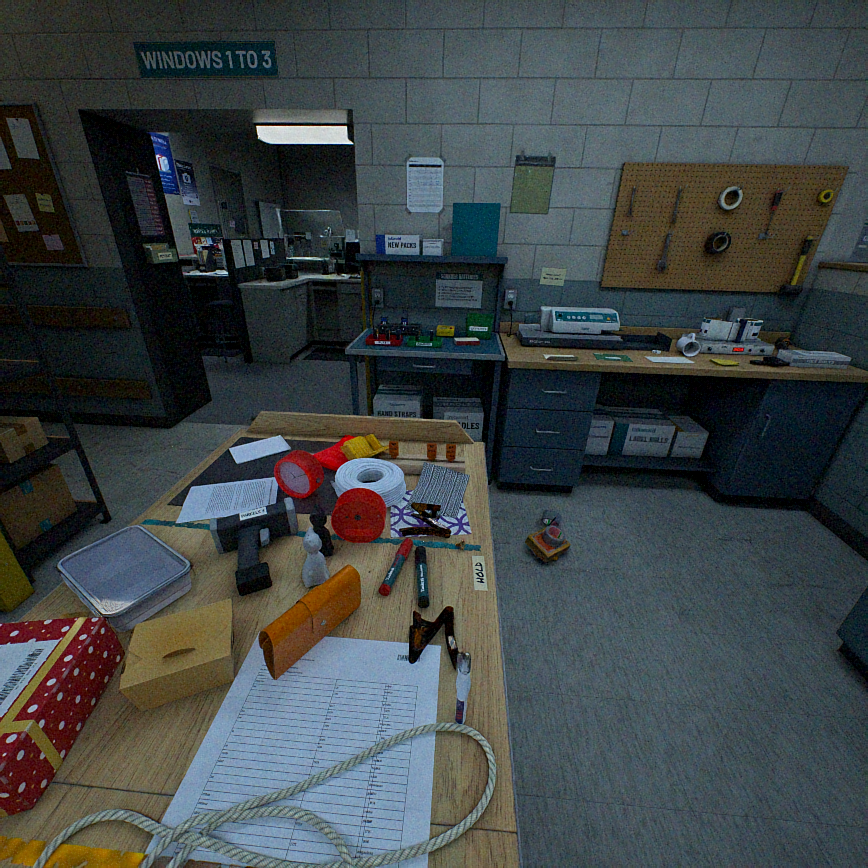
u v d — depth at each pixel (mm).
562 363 2127
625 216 2393
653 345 2495
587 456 2617
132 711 553
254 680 595
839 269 2318
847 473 2211
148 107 2349
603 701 1423
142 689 531
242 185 7929
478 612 711
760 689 1470
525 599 1816
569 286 2604
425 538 881
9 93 2368
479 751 519
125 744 517
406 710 562
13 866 416
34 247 2735
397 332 2359
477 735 528
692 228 2394
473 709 565
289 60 2208
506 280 2617
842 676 1520
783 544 2179
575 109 2209
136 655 558
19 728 450
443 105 2245
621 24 2046
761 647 1623
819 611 1787
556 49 2107
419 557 799
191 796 471
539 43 2102
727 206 2301
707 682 1491
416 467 1104
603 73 2135
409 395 2664
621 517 2363
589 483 2682
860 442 2148
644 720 1369
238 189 7880
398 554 808
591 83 2156
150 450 2960
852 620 1499
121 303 2871
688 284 2527
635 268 2510
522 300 2663
